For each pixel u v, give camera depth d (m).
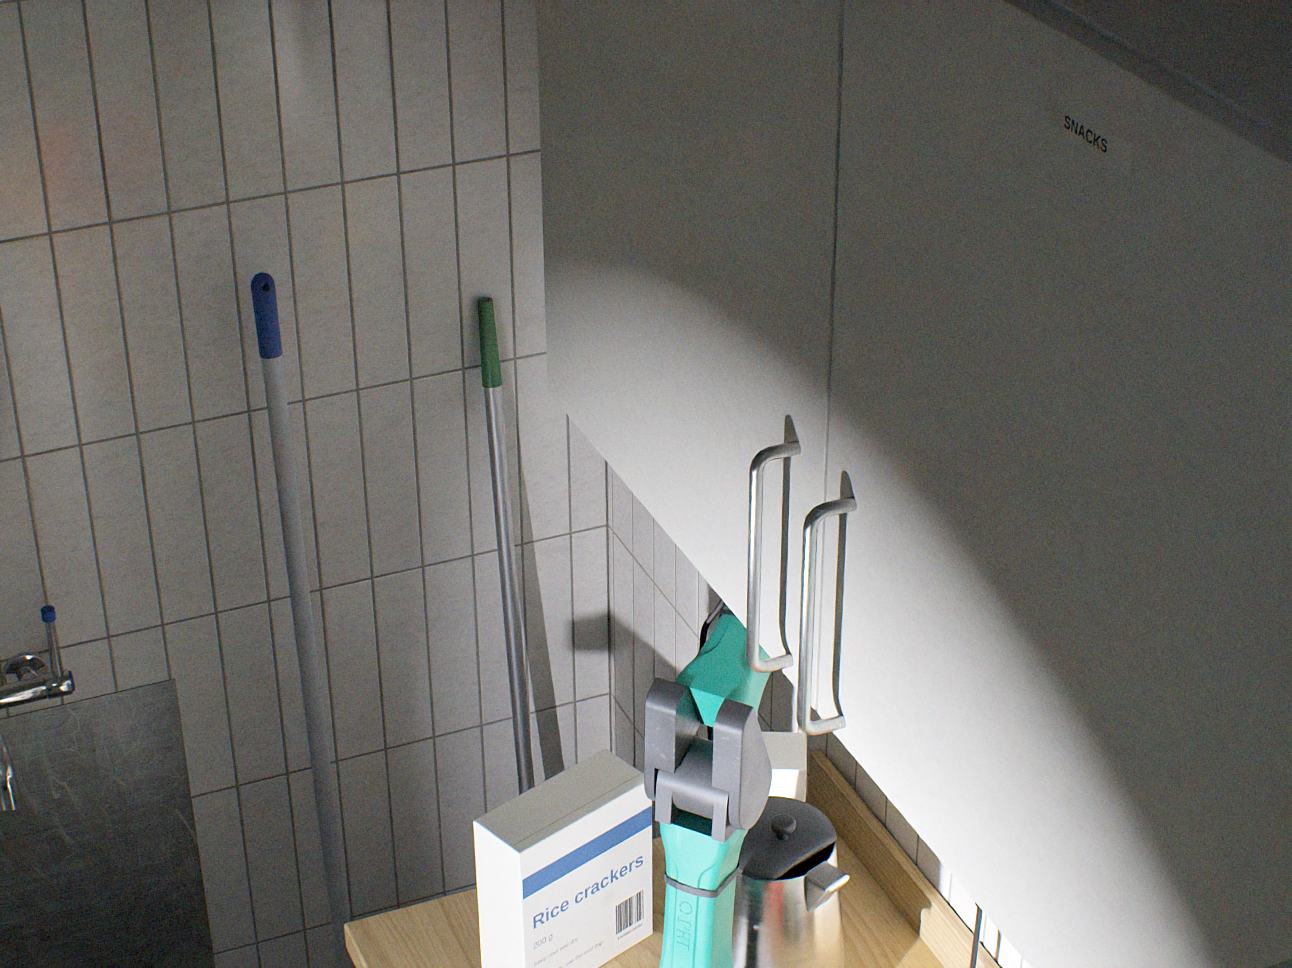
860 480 1.534
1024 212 1.265
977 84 1.283
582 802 2.213
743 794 1.891
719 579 1.812
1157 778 1.256
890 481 1.492
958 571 1.428
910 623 1.507
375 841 3.138
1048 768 1.371
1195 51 1.159
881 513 1.514
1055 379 1.271
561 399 2.087
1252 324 1.089
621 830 2.242
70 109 2.489
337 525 2.876
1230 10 1.215
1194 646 1.194
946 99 1.320
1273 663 1.130
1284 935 1.168
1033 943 1.435
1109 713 1.290
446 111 2.670
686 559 2.793
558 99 1.931
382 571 2.935
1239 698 1.165
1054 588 1.320
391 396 2.820
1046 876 1.401
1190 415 1.155
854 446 1.532
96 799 2.919
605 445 2.000
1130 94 1.145
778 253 1.581
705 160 1.666
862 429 1.515
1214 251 1.106
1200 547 1.171
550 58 1.928
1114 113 1.162
